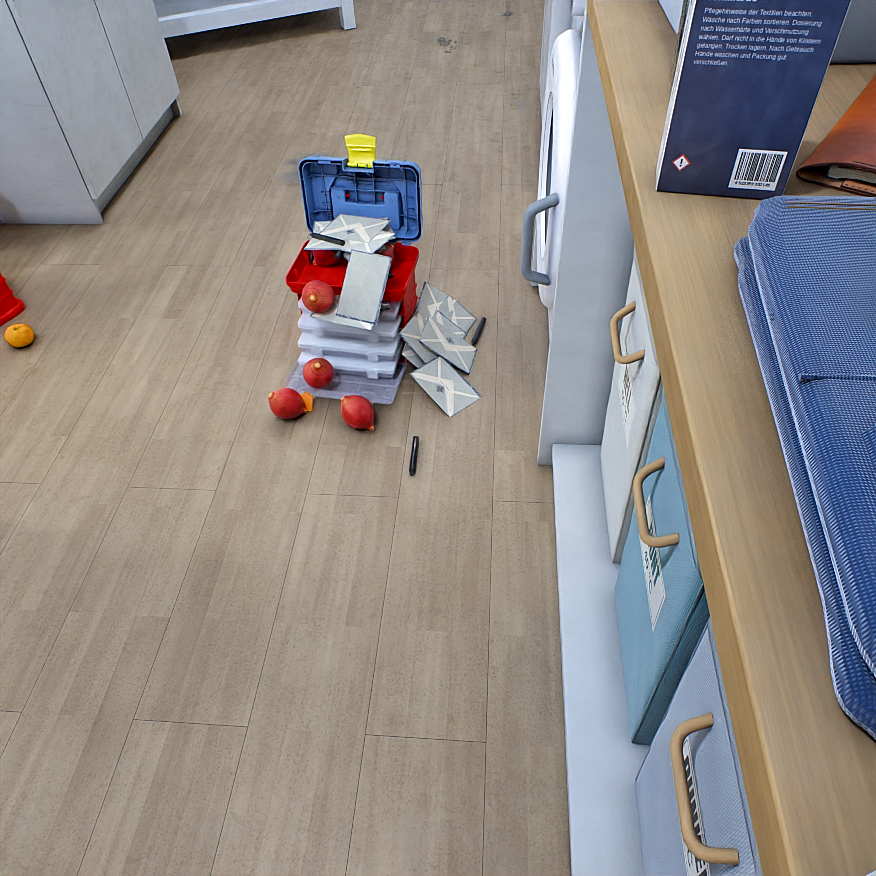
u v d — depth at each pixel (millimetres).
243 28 3385
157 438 1574
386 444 1535
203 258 2055
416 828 1026
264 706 1156
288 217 2192
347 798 1056
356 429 1569
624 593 1087
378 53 3098
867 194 485
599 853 936
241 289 1944
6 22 1787
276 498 1446
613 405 1222
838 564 258
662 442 847
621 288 1140
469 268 1970
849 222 391
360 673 1187
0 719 1158
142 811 1055
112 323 1863
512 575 1303
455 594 1281
